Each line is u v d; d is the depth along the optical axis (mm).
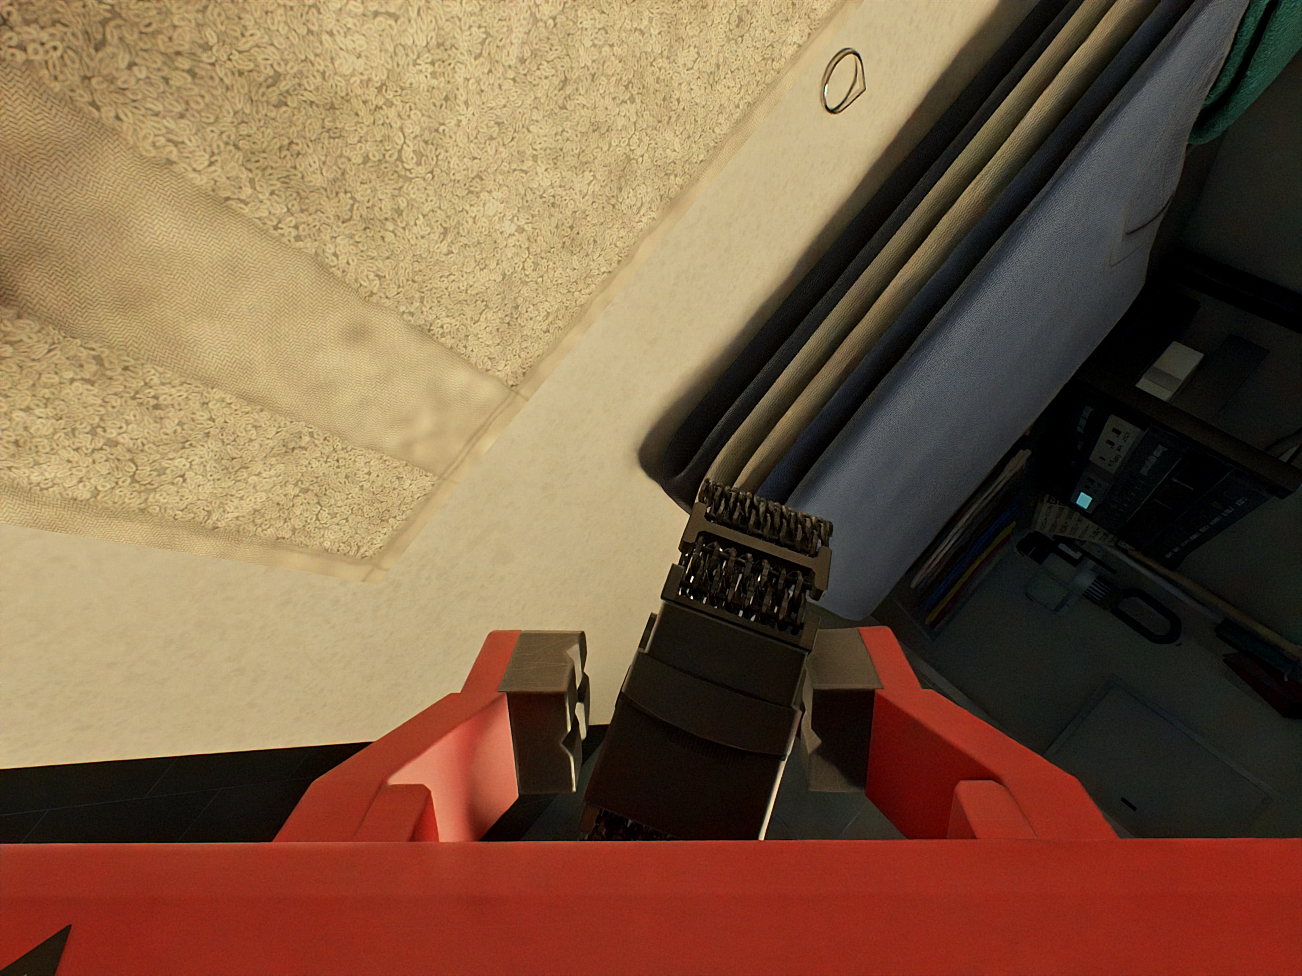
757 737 86
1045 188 255
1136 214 402
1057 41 265
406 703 269
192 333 135
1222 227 773
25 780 1099
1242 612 1590
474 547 241
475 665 96
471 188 158
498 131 154
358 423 174
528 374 205
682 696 87
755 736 86
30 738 167
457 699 89
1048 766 75
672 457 283
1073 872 55
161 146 115
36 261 113
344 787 74
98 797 1220
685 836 84
